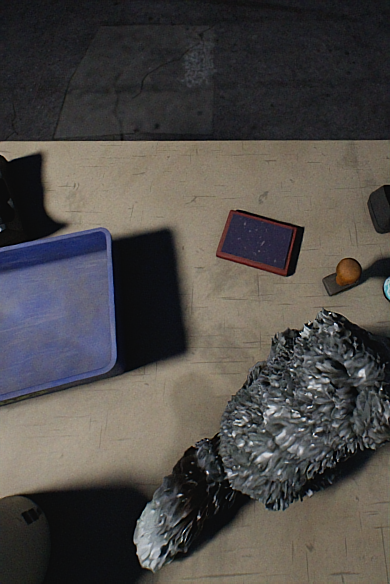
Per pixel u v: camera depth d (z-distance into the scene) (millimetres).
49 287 576
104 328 550
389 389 358
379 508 463
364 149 730
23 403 504
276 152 719
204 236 630
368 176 700
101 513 452
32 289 573
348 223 651
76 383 493
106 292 575
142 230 631
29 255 559
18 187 662
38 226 628
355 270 540
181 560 434
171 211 650
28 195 655
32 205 646
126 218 641
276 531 449
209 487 426
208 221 643
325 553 441
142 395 513
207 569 431
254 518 454
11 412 498
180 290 585
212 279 595
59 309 561
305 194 676
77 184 669
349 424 366
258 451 408
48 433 489
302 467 398
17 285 576
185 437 492
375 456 489
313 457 388
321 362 379
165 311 568
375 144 737
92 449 482
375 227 641
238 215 637
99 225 633
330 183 689
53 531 442
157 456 481
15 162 687
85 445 484
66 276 585
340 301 585
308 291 591
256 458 406
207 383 523
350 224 650
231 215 638
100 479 467
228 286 590
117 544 439
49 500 456
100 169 686
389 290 569
